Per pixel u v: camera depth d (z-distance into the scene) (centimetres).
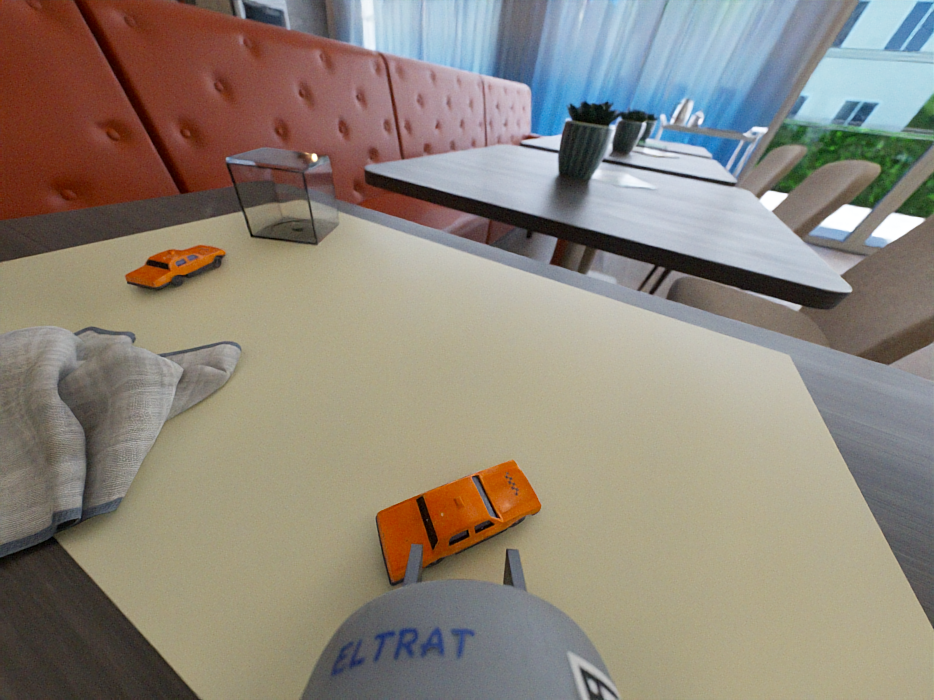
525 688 5.8
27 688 10.0
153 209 39.2
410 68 161.8
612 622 12.7
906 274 81.1
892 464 20.8
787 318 97.7
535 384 22.7
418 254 37.7
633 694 11.2
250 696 10.2
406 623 6.9
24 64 67.2
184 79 88.8
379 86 146.9
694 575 14.3
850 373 28.4
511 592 7.9
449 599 7.4
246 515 14.2
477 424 19.4
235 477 15.4
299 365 21.6
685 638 12.6
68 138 73.6
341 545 13.7
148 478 14.9
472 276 34.8
